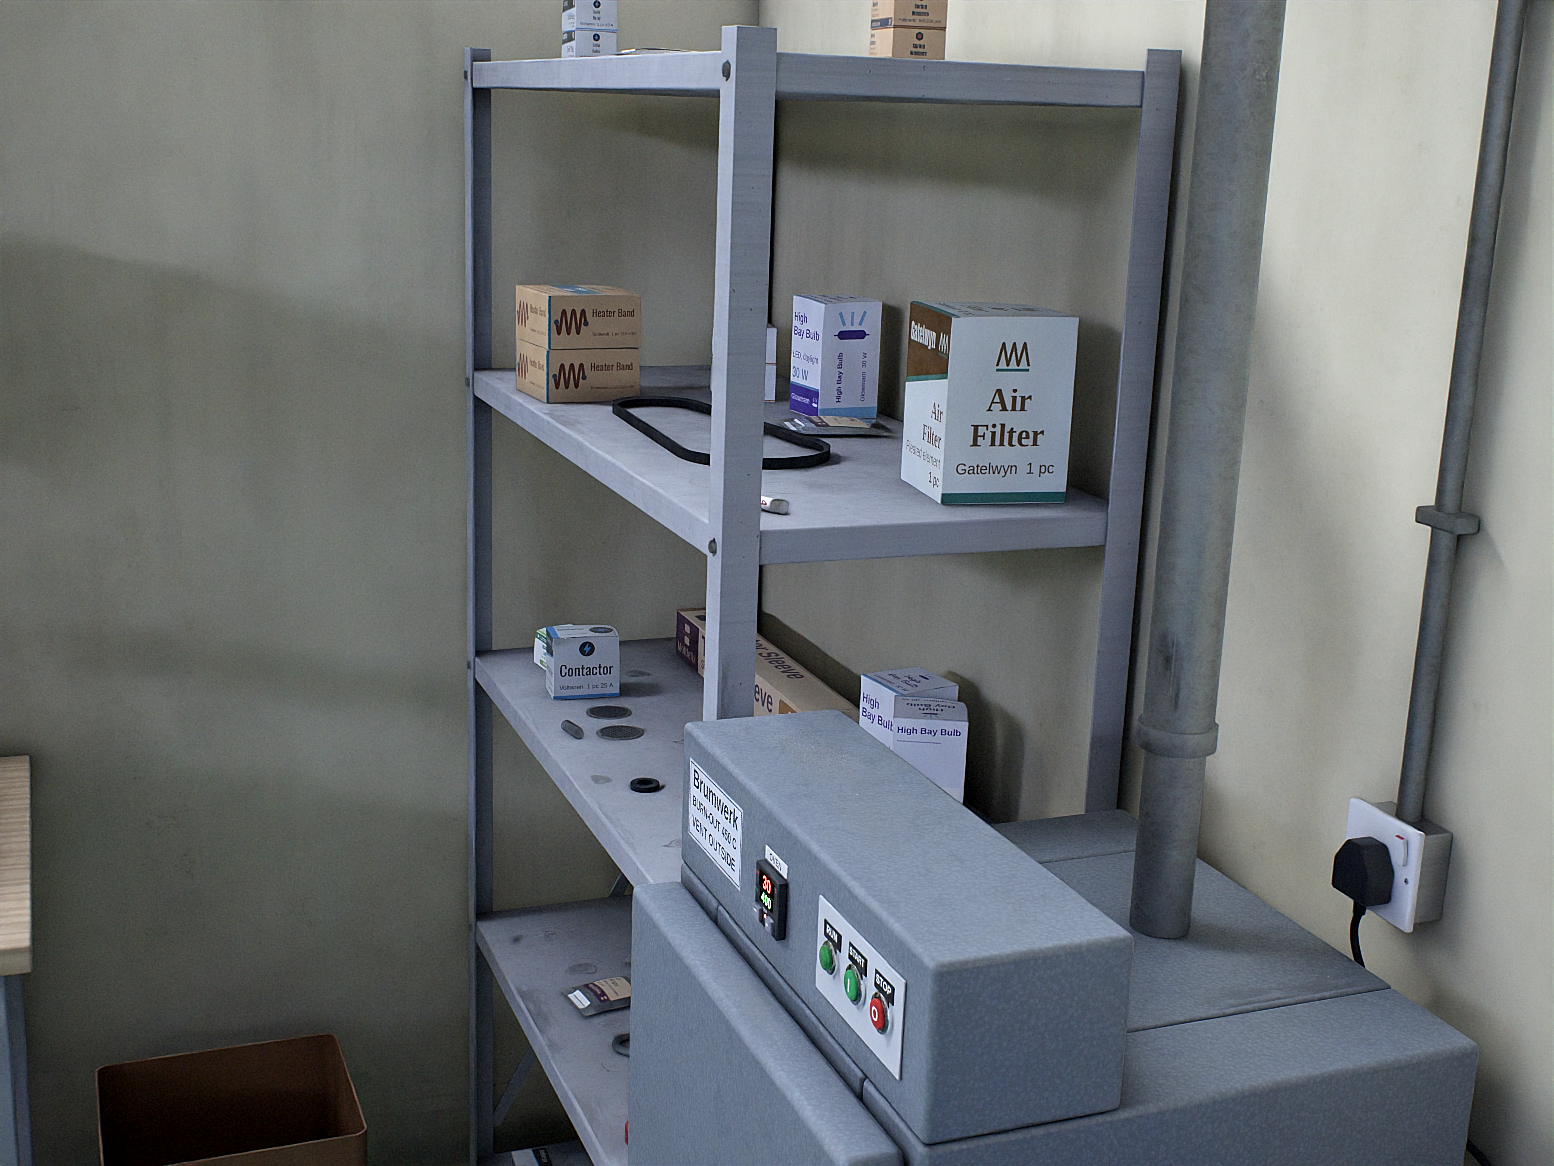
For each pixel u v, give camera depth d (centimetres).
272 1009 288.7
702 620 274.1
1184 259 141.5
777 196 275.8
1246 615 172.9
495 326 275.7
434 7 261.5
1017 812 216.9
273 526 270.7
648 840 209.3
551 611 289.9
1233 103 136.0
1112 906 158.5
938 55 196.0
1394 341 151.9
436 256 270.0
